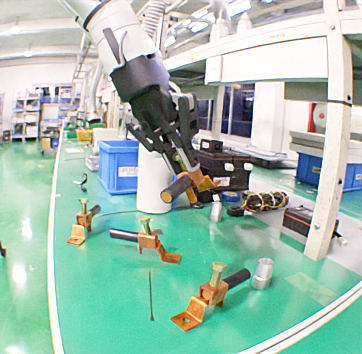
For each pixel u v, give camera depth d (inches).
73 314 11.55
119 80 12.93
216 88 58.43
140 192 27.40
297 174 50.51
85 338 10.04
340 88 16.31
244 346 10.57
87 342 9.80
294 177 50.92
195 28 88.42
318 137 42.55
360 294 13.72
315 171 46.21
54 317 10.87
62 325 10.49
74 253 17.81
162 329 11.65
